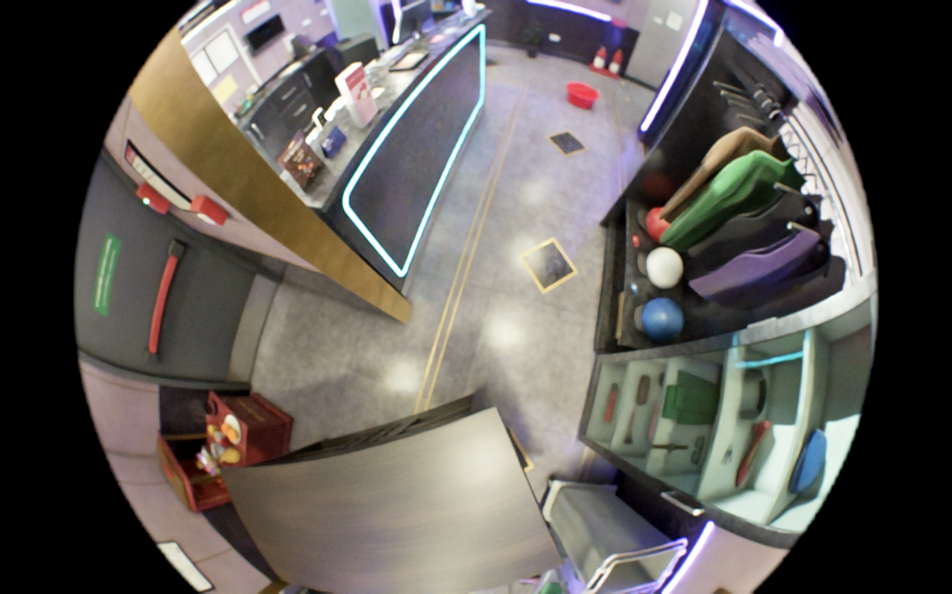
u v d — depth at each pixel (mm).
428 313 1654
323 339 1614
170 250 662
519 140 2080
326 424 1448
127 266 342
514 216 1844
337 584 430
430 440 622
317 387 1520
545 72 2505
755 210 526
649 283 1266
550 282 1696
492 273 1722
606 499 1039
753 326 428
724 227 535
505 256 1755
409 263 1604
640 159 2044
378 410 1483
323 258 695
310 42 1395
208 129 203
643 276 1278
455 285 1703
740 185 463
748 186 434
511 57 2642
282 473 571
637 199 1404
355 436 1341
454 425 633
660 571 417
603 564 471
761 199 459
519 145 2061
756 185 432
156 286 605
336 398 1501
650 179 1206
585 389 1495
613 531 687
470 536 533
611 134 2138
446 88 1251
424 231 1711
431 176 1532
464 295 1683
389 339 1610
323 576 436
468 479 589
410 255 1575
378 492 574
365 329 1631
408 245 1507
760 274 431
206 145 216
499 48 2754
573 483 1201
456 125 1653
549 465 1366
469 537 532
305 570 433
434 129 1325
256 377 1527
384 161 963
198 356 984
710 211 627
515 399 1494
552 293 1675
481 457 607
